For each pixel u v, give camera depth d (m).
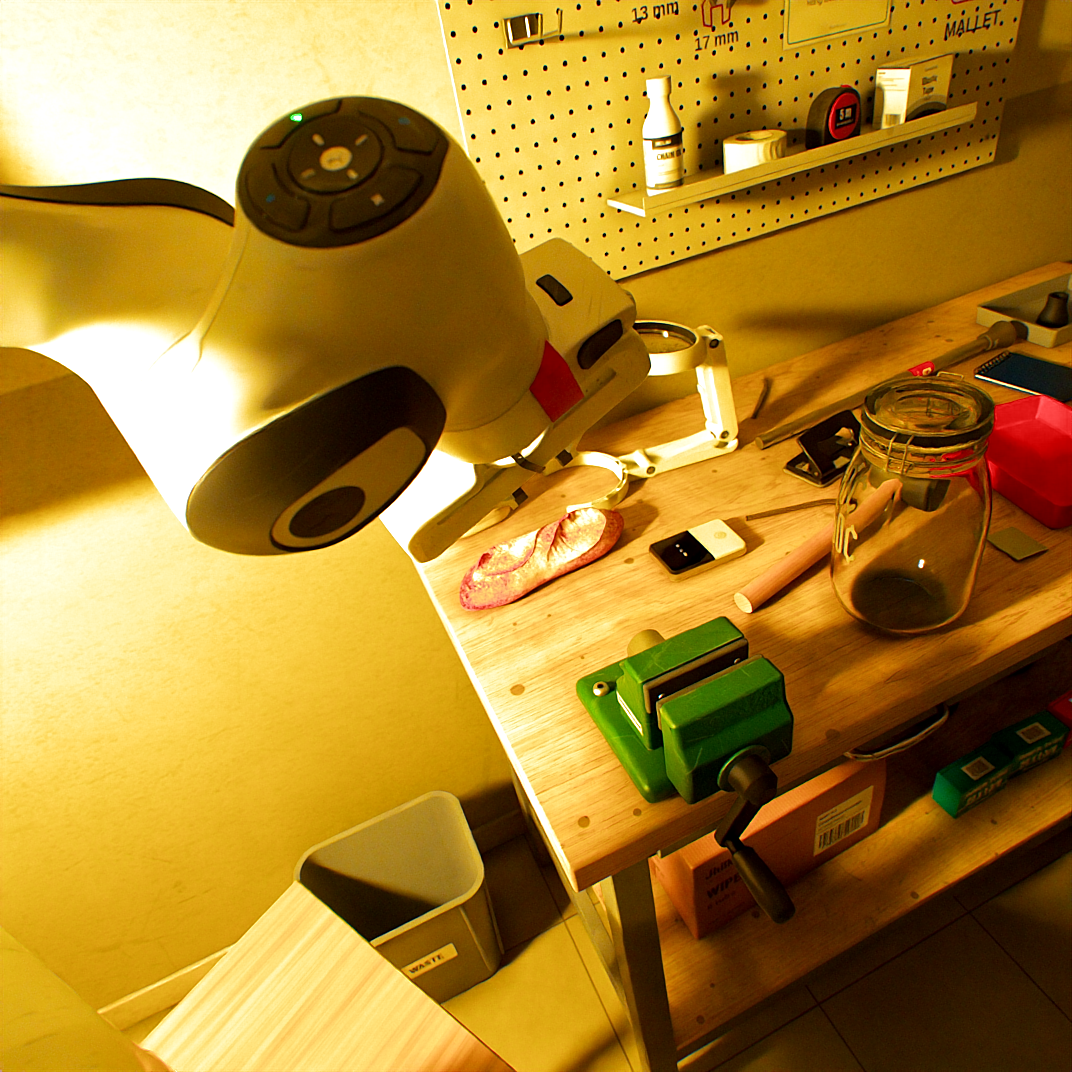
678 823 0.609
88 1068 0.266
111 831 1.178
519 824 1.577
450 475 0.425
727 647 0.590
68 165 0.745
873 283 1.231
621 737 0.644
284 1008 0.615
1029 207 1.283
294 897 0.693
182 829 1.234
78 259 0.288
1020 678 1.413
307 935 0.662
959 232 1.249
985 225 1.264
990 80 1.096
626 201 0.928
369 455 0.280
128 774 1.137
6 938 0.331
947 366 1.115
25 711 1.019
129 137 0.752
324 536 0.307
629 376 0.470
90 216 0.290
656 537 0.901
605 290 0.378
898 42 1.008
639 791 0.615
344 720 1.253
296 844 1.357
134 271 0.286
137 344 0.277
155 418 0.271
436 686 1.297
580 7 0.834
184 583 1.017
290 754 1.244
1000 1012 1.199
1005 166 1.217
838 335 1.258
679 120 0.875
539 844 1.478
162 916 1.316
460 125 0.867
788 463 0.960
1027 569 0.756
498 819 1.547
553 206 0.935
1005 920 1.305
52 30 0.691
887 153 1.089
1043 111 1.191
